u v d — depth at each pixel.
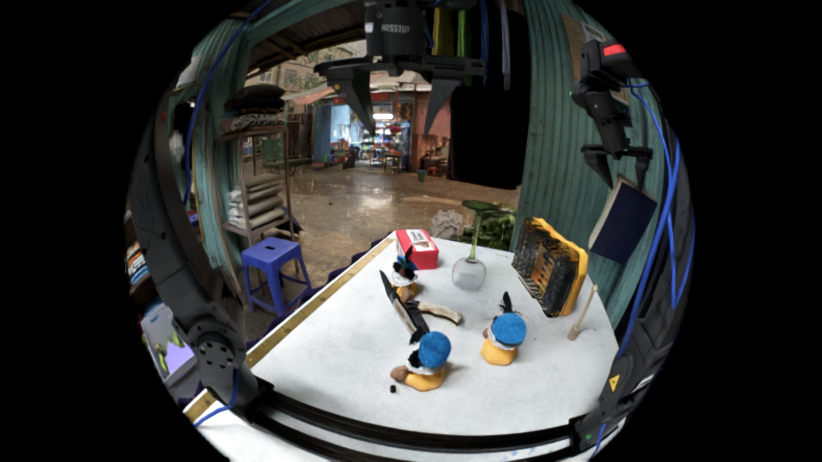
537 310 0.423
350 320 0.386
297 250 1.428
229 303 0.172
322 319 0.381
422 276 0.530
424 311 0.413
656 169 0.545
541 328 0.375
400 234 0.614
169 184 0.110
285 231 2.756
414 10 0.144
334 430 0.196
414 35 0.164
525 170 0.930
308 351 0.312
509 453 0.172
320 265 2.096
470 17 0.693
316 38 1.685
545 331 0.366
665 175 0.319
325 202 4.051
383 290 0.474
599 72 0.208
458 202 4.504
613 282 0.887
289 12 0.962
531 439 0.170
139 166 0.065
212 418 0.148
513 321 0.295
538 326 0.380
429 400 0.255
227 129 1.277
